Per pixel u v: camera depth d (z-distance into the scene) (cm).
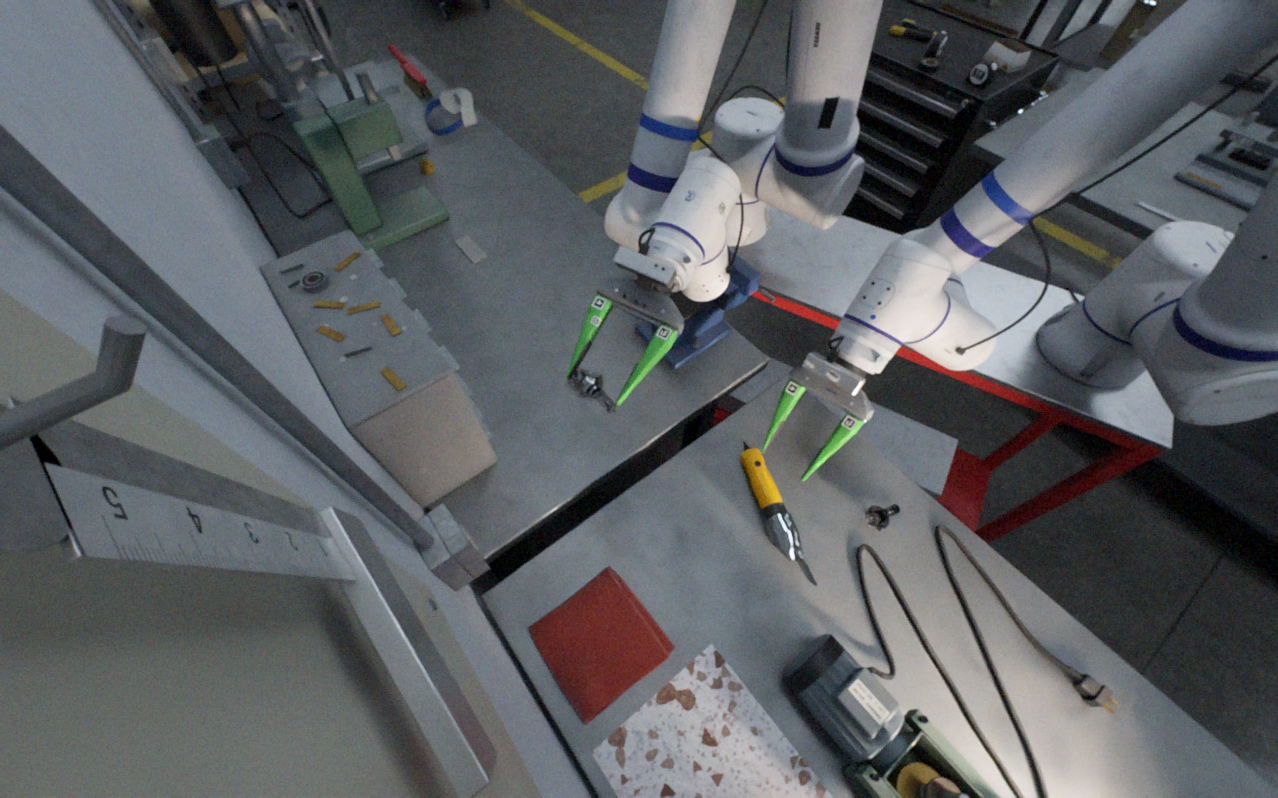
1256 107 282.7
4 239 20.3
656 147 84.9
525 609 84.0
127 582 12.8
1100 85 66.2
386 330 77.6
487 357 112.6
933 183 178.7
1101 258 254.7
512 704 59.7
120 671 11.0
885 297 77.0
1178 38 59.4
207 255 54.3
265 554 14.8
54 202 22.2
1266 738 147.0
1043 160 71.7
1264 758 144.5
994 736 73.6
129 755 10.0
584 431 102.0
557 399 106.3
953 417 206.4
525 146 316.0
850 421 82.8
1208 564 173.6
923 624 81.8
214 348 30.7
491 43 392.4
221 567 12.3
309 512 20.7
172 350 29.5
